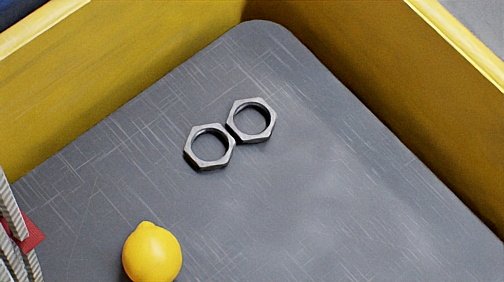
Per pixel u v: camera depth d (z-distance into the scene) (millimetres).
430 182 1206
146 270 1100
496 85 1083
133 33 1222
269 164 1212
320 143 1225
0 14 1141
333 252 1168
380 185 1203
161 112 1239
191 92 1251
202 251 1166
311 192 1198
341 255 1166
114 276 1152
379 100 1292
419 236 1177
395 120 1289
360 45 1252
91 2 1123
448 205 1194
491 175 1188
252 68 1266
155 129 1229
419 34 1139
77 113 1262
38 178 1201
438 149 1248
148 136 1225
